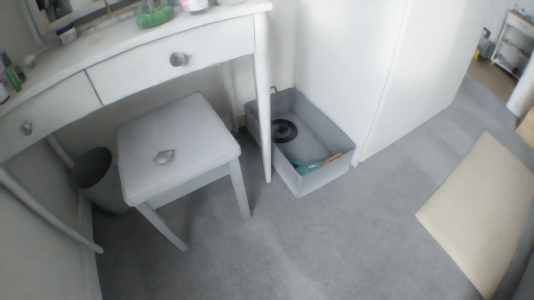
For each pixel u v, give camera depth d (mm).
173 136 642
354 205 951
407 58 665
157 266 794
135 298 695
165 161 575
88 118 836
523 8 1364
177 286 744
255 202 990
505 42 1692
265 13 515
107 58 403
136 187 535
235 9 465
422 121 1162
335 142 1088
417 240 806
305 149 1173
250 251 843
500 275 591
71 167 864
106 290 701
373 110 831
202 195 1021
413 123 1092
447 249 744
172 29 428
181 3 479
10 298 263
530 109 998
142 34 407
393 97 784
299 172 975
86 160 874
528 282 439
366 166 1087
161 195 584
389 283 707
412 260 753
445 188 946
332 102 1053
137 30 434
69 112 420
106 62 406
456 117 1312
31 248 445
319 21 889
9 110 310
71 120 433
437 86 966
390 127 949
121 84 456
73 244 695
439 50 747
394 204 935
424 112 1086
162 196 589
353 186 1016
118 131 683
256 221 929
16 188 423
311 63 1076
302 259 811
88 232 837
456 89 1196
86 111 444
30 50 525
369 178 1039
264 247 852
